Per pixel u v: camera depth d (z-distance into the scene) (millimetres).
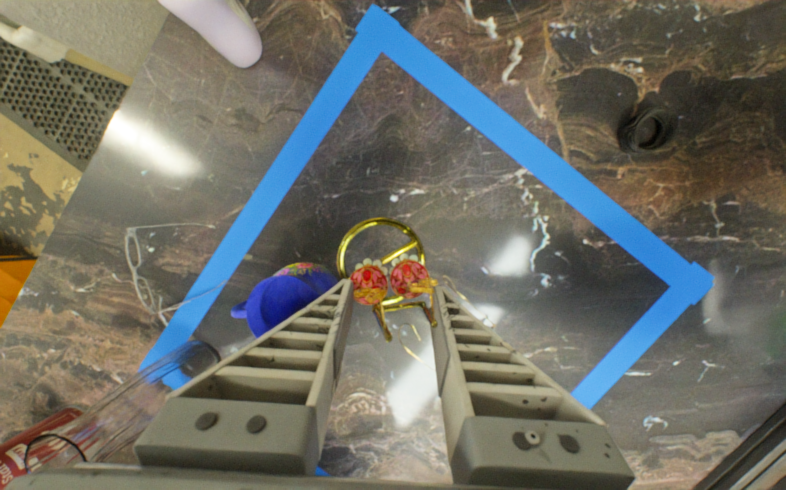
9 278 1025
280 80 424
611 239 431
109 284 482
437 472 500
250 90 428
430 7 400
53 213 1374
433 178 432
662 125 396
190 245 465
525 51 402
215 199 453
